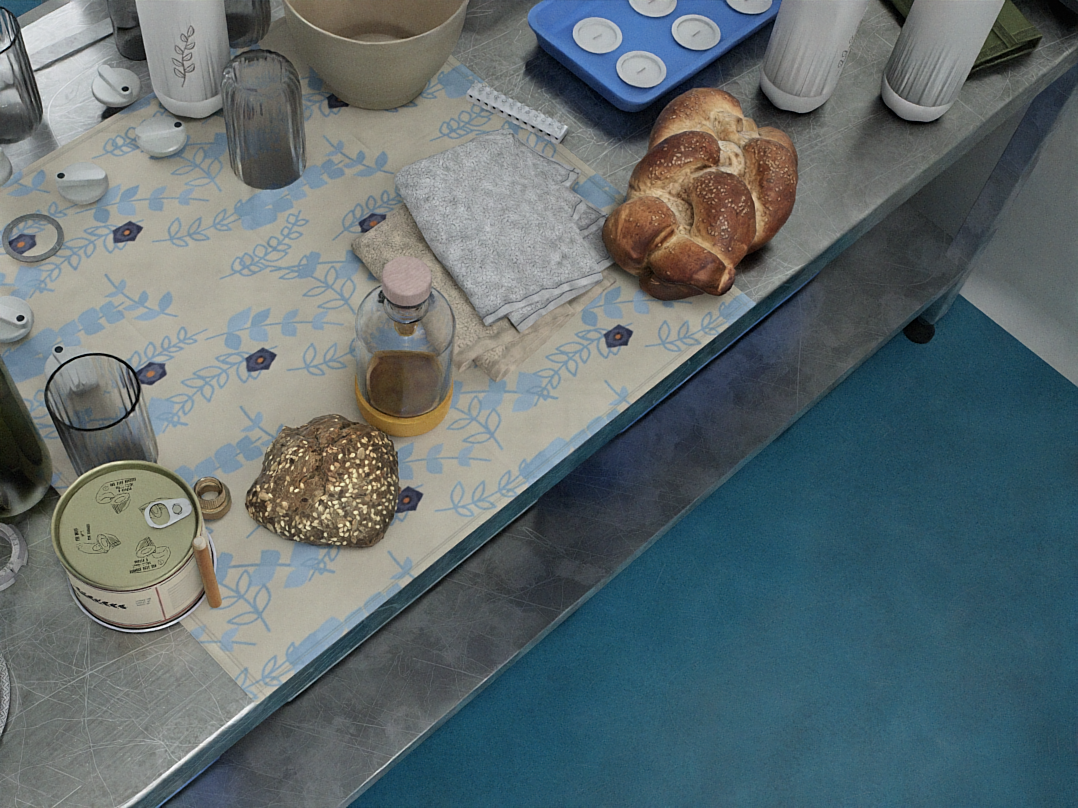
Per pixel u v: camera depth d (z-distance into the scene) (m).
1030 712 1.813
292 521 0.991
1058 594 1.892
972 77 1.265
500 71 1.227
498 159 1.100
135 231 1.122
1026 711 1.813
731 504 1.919
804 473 1.949
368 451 1.004
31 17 1.287
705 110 1.152
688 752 1.758
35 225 1.119
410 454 1.049
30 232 1.115
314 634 0.980
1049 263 1.990
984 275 2.095
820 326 1.838
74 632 0.970
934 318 2.001
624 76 1.224
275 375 1.071
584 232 1.129
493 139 1.104
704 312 1.125
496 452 1.054
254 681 0.962
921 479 1.958
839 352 1.822
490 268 1.065
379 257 1.091
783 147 1.122
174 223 1.129
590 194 1.171
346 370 1.077
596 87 1.212
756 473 1.944
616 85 1.224
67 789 0.921
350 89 1.149
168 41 1.090
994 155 1.941
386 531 1.019
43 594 0.981
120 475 0.954
